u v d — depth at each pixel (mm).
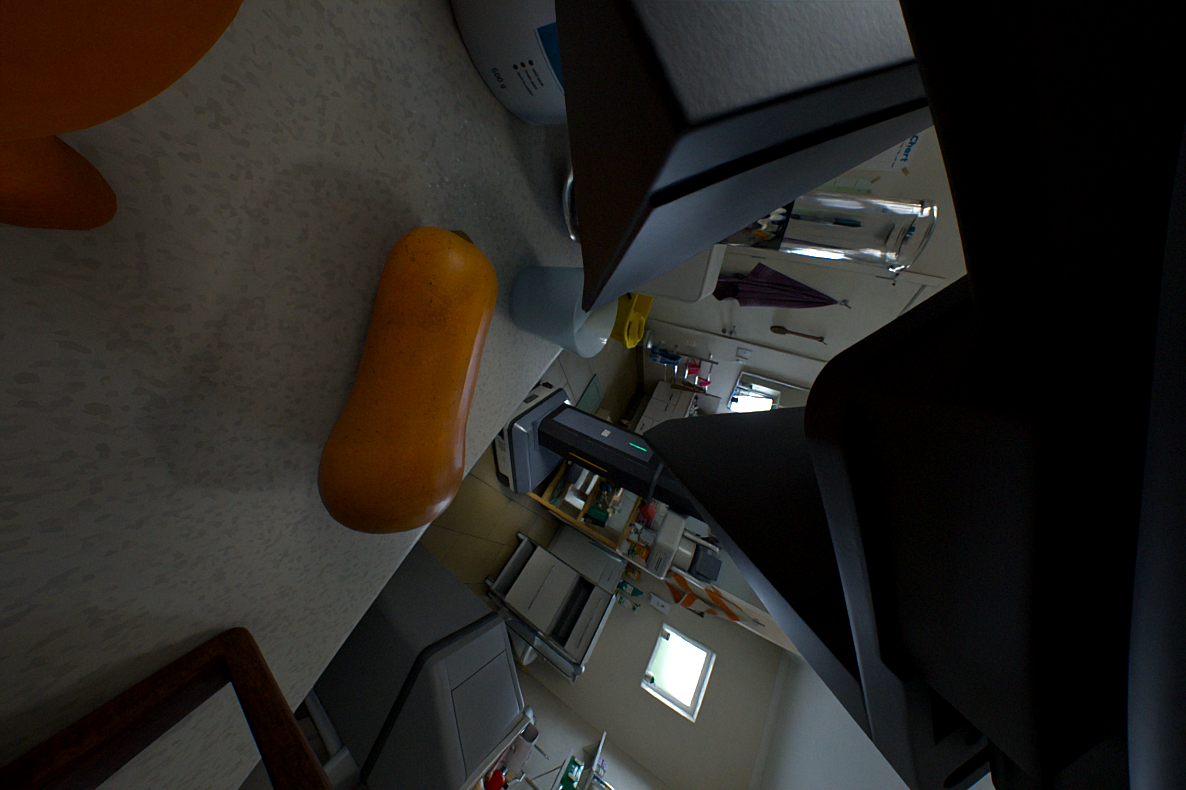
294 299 91
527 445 1428
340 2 72
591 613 1719
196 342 72
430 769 527
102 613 66
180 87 55
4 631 57
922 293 1480
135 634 72
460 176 130
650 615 2512
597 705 2166
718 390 3159
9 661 59
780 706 1918
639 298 1987
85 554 62
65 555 59
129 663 73
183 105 56
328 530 124
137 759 80
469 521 1588
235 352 81
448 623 780
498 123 136
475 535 1678
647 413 3318
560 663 1664
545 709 1981
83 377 56
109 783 77
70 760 64
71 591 62
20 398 50
